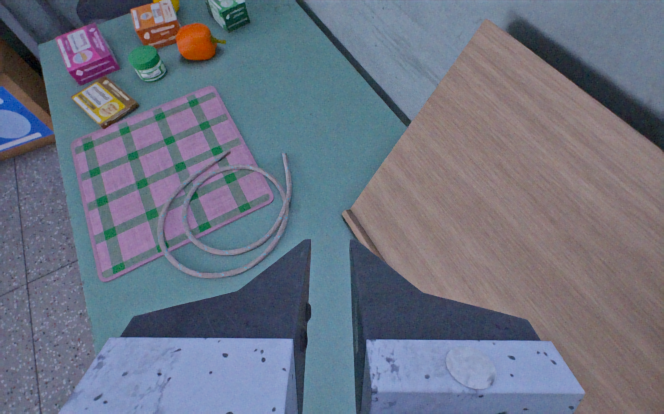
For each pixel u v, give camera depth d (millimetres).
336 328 522
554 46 378
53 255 1457
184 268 573
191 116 745
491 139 396
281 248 590
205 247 589
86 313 1330
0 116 1556
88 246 613
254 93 772
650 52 304
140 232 616
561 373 64
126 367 65
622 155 309
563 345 364
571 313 355
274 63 816
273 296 88
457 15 479
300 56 822
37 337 1297
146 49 785
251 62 822
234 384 62
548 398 62
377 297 88
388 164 519
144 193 656
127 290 570
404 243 514
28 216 1558
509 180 387
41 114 1624
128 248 603
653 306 305
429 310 82
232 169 671
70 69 783
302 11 907
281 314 80
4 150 1686
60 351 1268
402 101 715
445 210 454
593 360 345
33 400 1195
